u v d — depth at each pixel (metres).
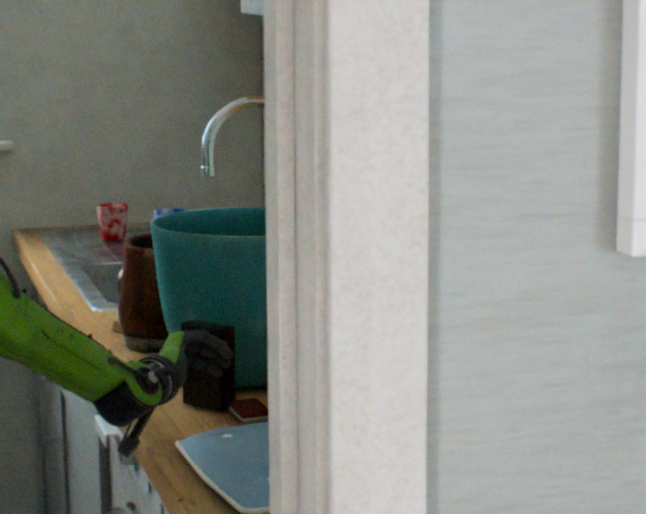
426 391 1.034
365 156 0.994
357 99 0.988
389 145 0.996
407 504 1.043
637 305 1.084
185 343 2.186
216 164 3.988
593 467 1.096
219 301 2.356
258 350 2.379
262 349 2.380
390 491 1.038
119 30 3.864
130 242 2.684
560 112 1.043
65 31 3.829
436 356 1.050
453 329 1.050
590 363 1.082
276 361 1.077
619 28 1.045
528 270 1.057
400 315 1.018
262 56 3.949
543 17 1.029
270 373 1.095
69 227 3.897
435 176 1.028
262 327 2.365
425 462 1.042
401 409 1.030
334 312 1.013
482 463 1.073
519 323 1.062
